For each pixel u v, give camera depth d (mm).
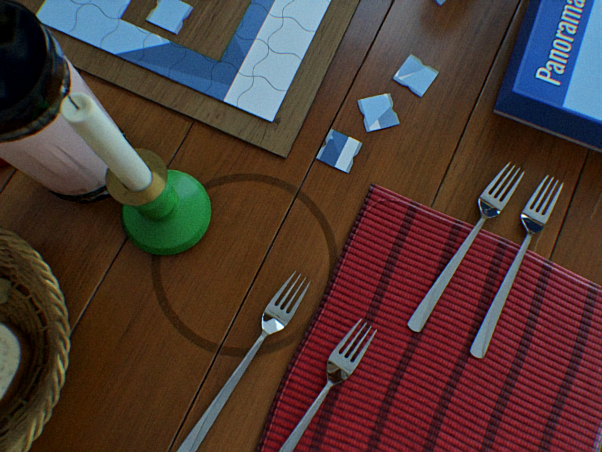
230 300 461
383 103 513
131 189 367
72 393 435
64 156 359
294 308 456
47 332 440
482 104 522
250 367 449
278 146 494
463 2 548
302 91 509
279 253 474
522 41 505
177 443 431
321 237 479
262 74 508
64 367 378
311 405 433
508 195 493
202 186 478
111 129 283
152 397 438
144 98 501
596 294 480
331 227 482
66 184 403
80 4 513
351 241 477
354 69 522
